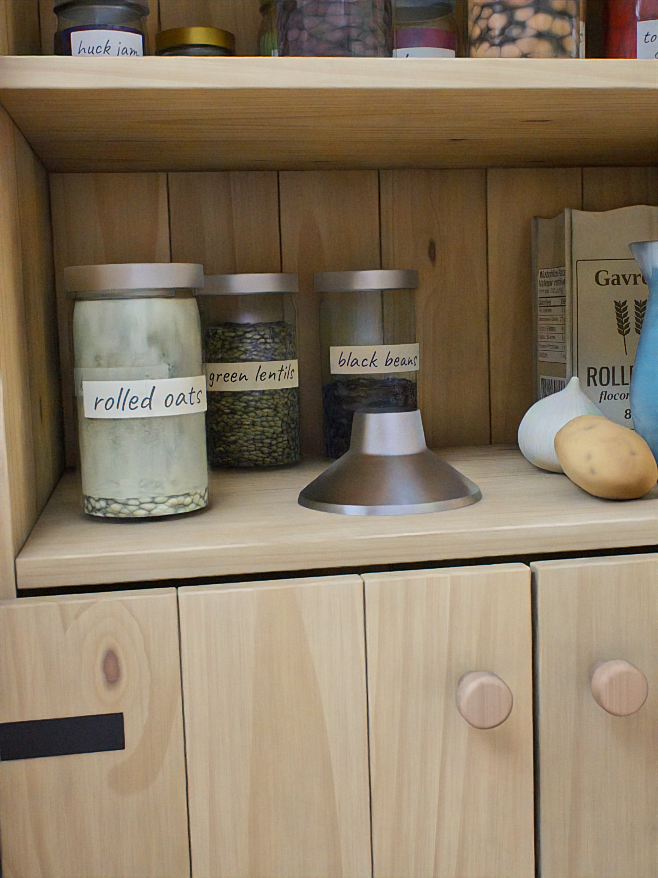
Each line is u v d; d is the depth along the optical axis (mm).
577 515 715
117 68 646
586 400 883
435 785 674
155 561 652
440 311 1080
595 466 742
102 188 1015
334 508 752
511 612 670
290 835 662
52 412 929
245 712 649
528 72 686
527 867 690
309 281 1056
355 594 653
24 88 639
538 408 888
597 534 697
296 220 1048
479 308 1086
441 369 1087
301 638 650
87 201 1014
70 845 641
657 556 688
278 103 708
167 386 726
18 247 740
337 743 661
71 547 666
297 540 666
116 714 635
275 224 1045
